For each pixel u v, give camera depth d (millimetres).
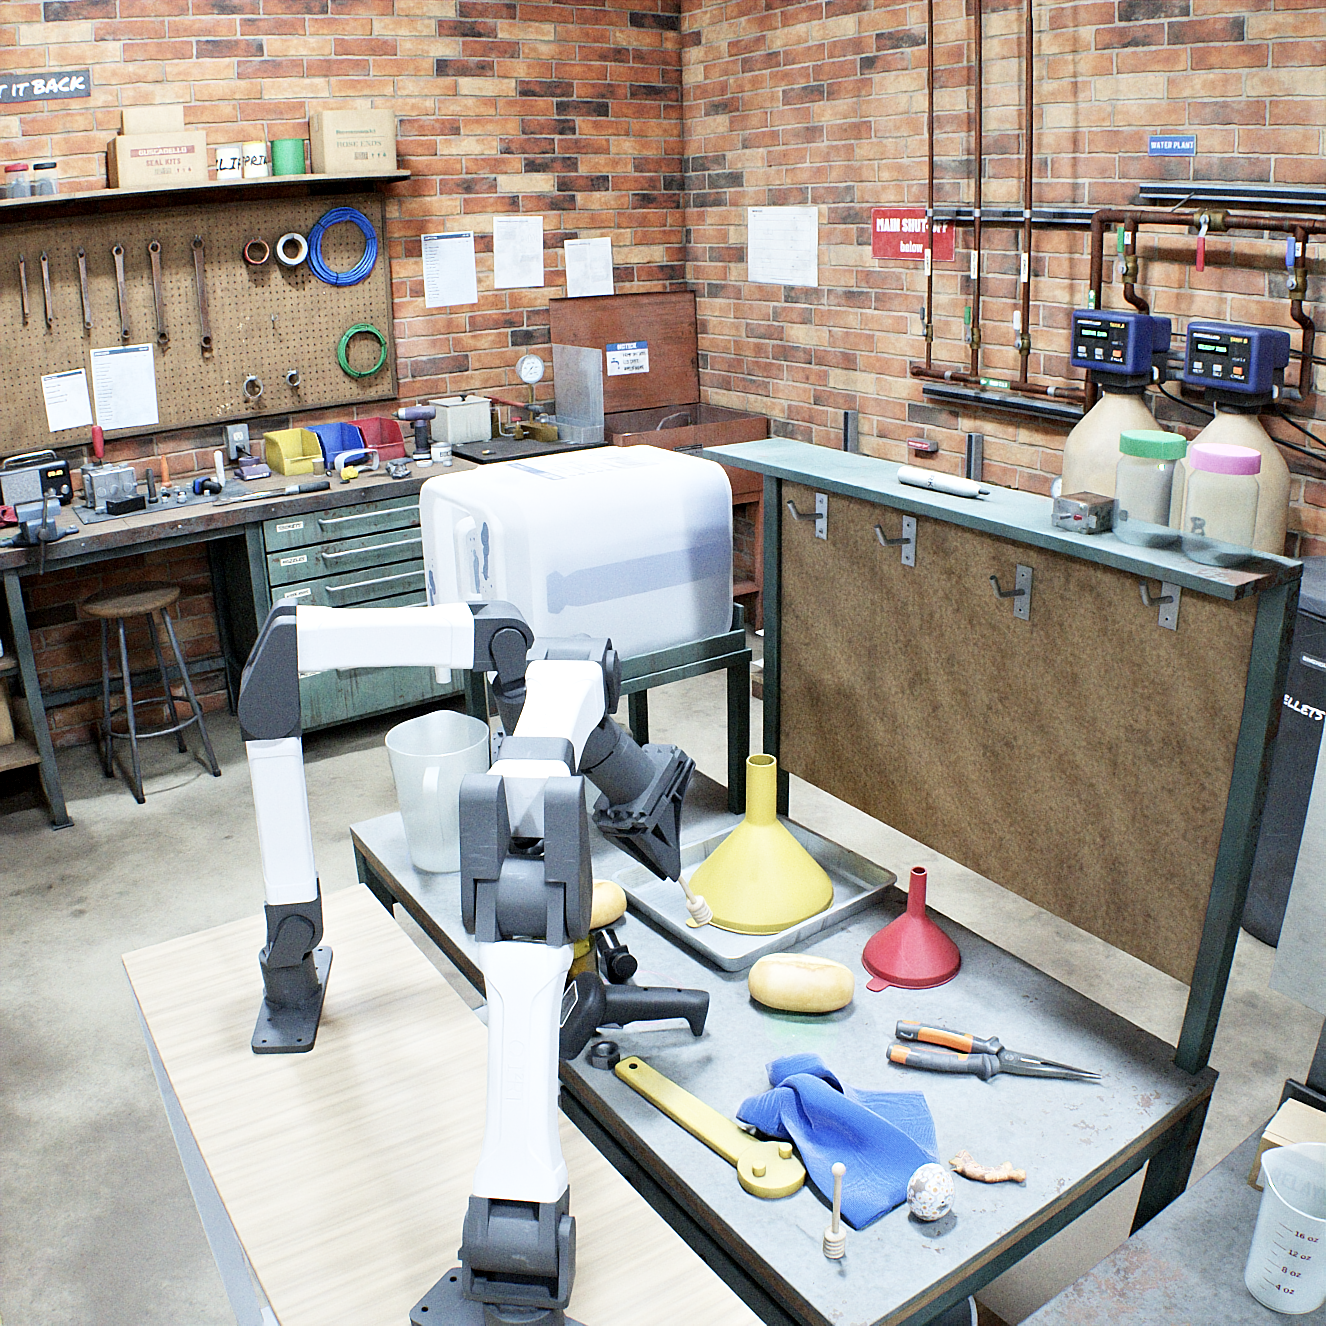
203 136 3542
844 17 3884
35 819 3518
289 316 4080
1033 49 3285
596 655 1047
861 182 4029
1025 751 1335
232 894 3119
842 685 1586
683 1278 942
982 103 3502
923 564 1411
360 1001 1323
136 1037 2512
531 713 969
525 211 4506
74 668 3995
